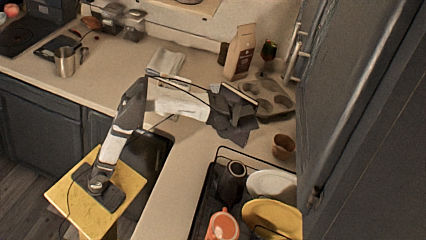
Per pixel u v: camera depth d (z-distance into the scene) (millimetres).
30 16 1813
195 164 1045
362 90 358
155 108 773
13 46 1521
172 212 890
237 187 879
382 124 334
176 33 1732
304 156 518
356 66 378
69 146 1492
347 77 427
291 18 1472
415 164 339
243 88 1402
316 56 644
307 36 762
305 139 551
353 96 369
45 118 1471
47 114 1434
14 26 1691
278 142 1155
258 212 806
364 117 364
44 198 1704
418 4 301
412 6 304
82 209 891
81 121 1384
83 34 1724
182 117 1237
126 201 928
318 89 563
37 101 1426
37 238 1521
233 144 1142
